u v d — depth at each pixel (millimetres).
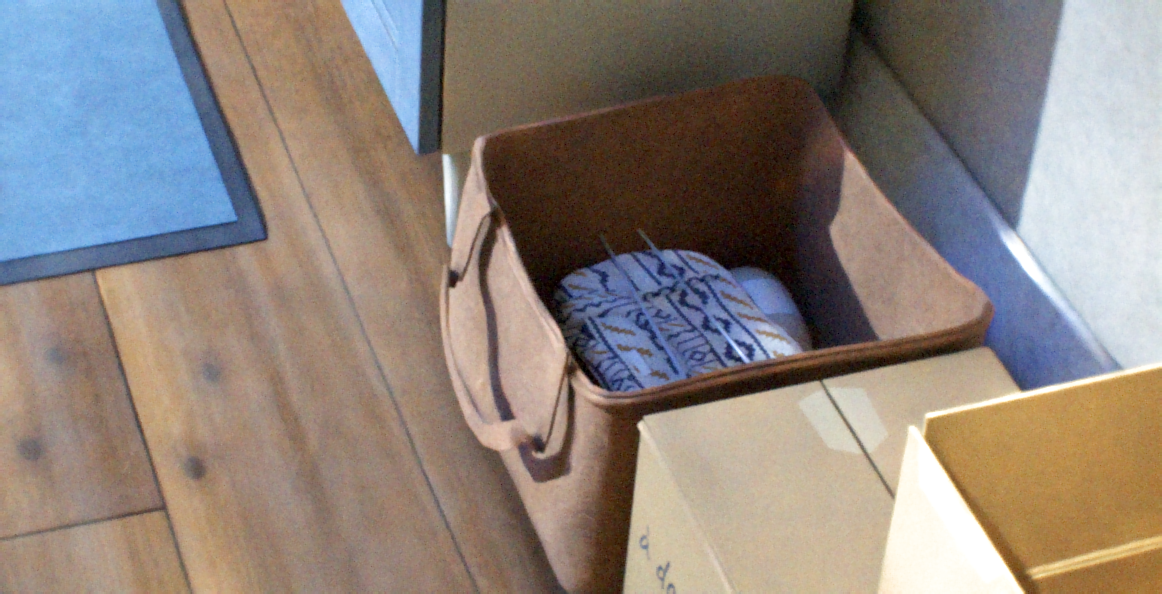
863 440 1559
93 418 1863
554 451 1692
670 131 1910
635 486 1606
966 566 1208
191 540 1768
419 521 1800
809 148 1911
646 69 1975
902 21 1970
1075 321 1765
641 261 1900
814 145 1900
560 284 1879
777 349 1824
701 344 1815
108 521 1777
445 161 1996
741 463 1536
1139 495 1366
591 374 1936
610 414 1602
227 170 2115
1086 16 1682
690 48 1977
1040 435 1298
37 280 1990
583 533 1667
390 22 1976
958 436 1274
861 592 1452
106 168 2105
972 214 1885
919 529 1257
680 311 1856
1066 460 1320
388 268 2031
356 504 1809
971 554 1200
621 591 1694
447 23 1875
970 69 1870
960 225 1899
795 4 1986
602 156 1900
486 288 1816
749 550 1475
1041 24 1747
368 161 2147
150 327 1952
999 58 1820
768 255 2010
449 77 1910
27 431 1847
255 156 2143
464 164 1985
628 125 1885
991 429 1280
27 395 1879
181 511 1791
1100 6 1661
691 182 1956
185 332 1950
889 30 1997
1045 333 1793
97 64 2230
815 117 1890
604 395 1595
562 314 1849
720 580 1475
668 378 1786
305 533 1782
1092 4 1671
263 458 1841
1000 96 1830
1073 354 1762
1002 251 1847
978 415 1269
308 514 1798
